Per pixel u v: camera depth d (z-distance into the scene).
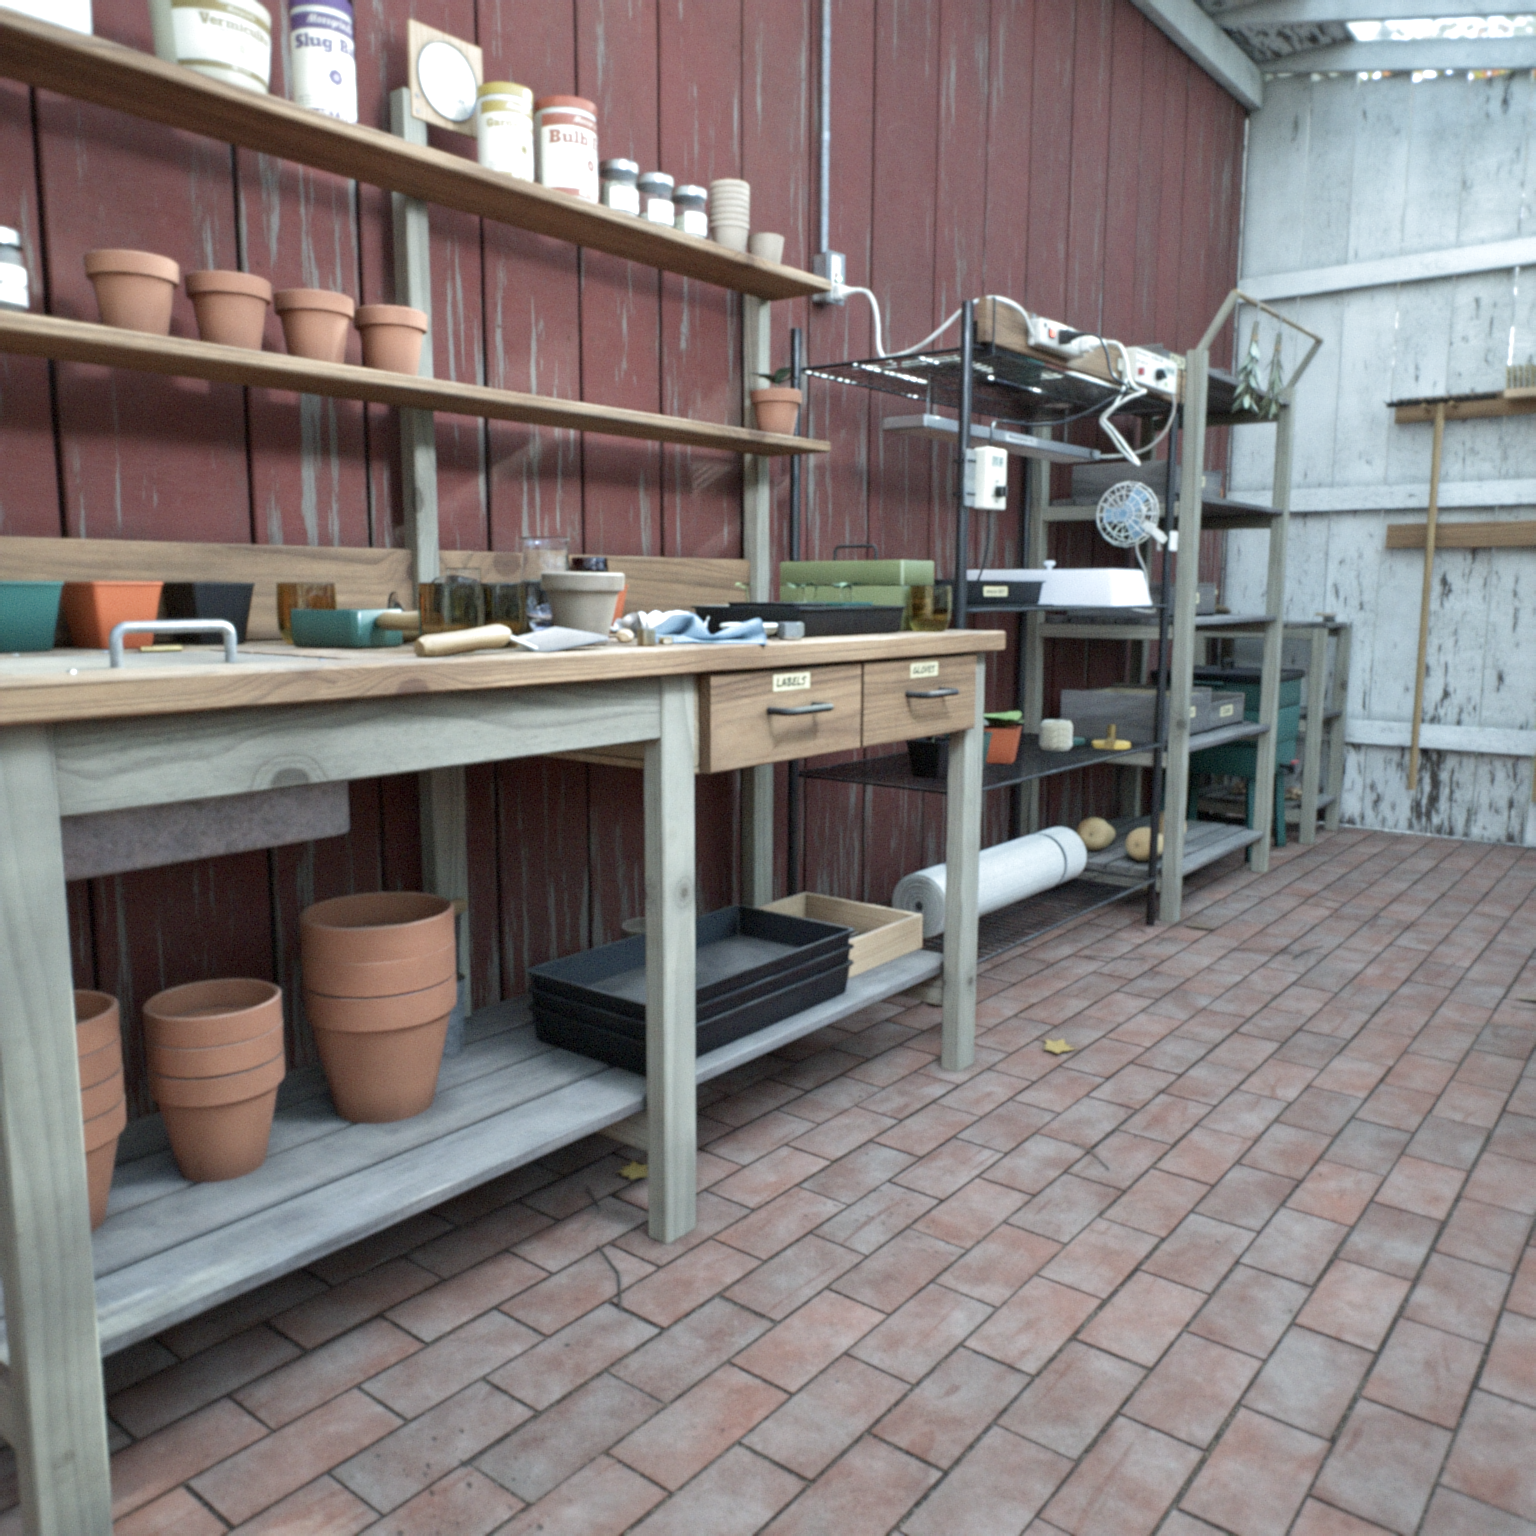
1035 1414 1.437
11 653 1.478
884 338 3.097
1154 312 4.378
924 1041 2.617
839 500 3.010
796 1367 1.520
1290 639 5.043
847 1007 2.202
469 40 2.077
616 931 2.539
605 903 2.507
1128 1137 2.164
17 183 1.574
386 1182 1.539
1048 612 3.941
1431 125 4.548
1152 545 4.554
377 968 1.642
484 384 2.176
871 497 3.113
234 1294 1.323
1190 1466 1.353
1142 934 3.434
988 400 3.185
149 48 1.682
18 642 1.482
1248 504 3.756
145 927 1.783
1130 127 4.093
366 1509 1.284
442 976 1.711
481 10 2.091
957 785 2.383
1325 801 4.787
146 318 1.533
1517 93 4.376
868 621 2.172
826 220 2.835
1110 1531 1.258
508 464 2.219
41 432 1.621
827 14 2.774
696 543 2.622
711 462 2.636
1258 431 5.034
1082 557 4.099
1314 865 4.304
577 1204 1.921
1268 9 4.333
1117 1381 1.498
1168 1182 1.998
